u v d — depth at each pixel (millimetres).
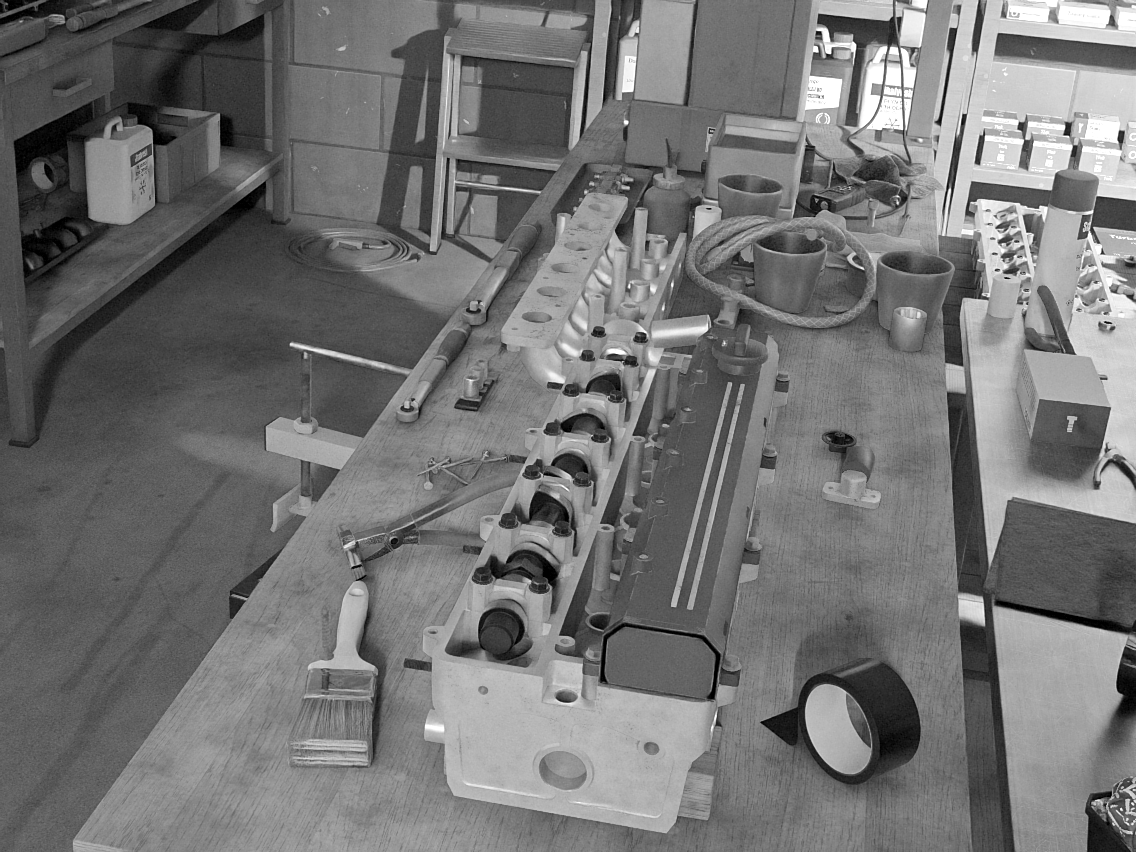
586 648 1335
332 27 5136
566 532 1339
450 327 2242
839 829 1320
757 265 2366
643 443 1570
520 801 1244
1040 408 2087
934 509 1846
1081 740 1509
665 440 1474
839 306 2412
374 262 5013
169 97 5334
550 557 1334
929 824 1334
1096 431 2090
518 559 1324
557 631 1252
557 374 1978
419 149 5246
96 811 1277
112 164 4394
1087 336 2467
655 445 1532
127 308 4568
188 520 3503
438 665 1211
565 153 5032
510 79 5097
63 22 3699
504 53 4865
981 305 2559
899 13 4300
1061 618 1706
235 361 4287
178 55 5270
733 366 1587
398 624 1552
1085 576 1778
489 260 5137
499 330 2245
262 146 5342
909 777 1390
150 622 3133
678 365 1746
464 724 1228
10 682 2925
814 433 2010
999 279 2500
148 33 5258
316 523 1719
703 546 1269
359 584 1551
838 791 1365
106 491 3595
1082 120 4574
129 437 3842
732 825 1316
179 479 3669
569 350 2061
